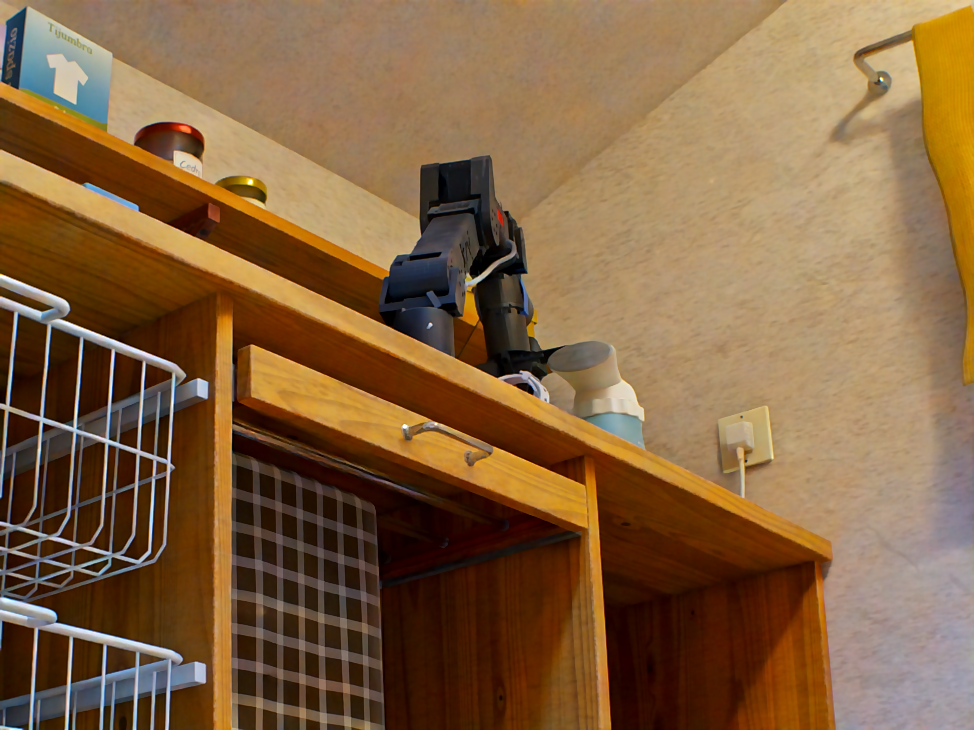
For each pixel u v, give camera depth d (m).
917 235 2.302
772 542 2.196
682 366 2.524
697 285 2.537
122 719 1.417
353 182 2.607
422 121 2.538
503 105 2.559
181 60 2.289
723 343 2.484
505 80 2.514
